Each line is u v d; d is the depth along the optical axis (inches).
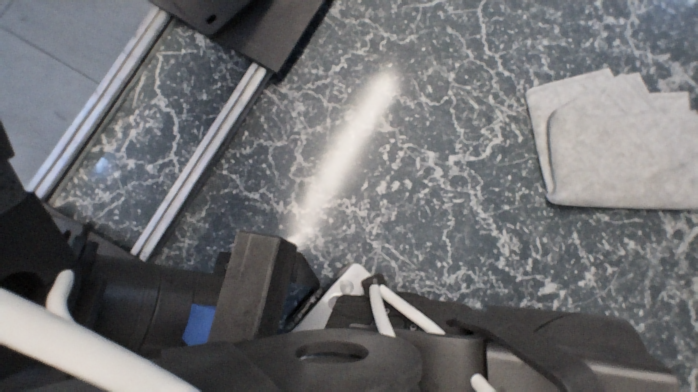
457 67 16.16
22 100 48.67
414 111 15.95
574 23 16.36
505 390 4.90
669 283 15.25
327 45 16.25
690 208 15.19
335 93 16.03
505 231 15.45
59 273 5.59
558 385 4.30
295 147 15.79
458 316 6.22
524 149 15.80
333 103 15.98
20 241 4.89
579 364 4.44
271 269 7.20
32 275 5.26
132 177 15.64
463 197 15.58
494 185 15.64
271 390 2.40
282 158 15.74
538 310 6.15
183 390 2.15
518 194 15.60
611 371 4.44
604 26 16.35
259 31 15.21
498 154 15.77
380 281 7.16
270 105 15.97
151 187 15.60
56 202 15.53
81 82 48.94
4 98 48.68
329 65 16.15
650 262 15.33
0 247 4.63
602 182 14.11
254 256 7.37
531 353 4.70
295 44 15.19
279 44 15.15
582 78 15.97
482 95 16.03
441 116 15.93
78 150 15.15
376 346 4.39
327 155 15.75
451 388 5.21
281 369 3.59
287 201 15.55
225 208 15.52
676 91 16.06
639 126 14.46
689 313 15.13
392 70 16.14
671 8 16.42
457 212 15.52
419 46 16.25
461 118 15.93
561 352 4.66
